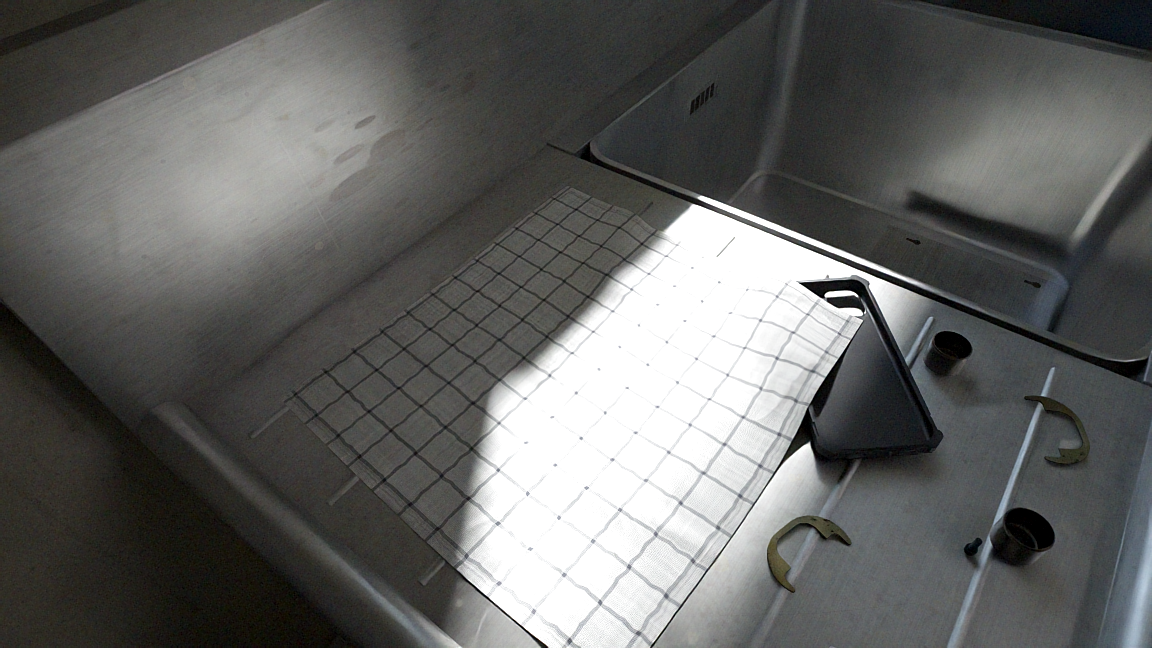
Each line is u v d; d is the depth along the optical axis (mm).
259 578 729
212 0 411
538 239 616
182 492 594
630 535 419
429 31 531
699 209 638
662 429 472
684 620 386
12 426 454
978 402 478
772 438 461
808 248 601
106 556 559
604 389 496
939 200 1044
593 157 710
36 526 498
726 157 1054
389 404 497
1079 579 392
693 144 934
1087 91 840
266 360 532
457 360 521
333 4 455
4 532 481
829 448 440
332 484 455
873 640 375
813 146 1121
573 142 718
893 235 1041
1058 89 858
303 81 462
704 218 629
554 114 712
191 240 446
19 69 352
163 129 402
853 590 393
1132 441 452
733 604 391
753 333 517
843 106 1047
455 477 453
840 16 967
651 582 400
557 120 721
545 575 406
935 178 1027
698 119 912
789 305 527
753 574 402
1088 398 476
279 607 780
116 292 421
